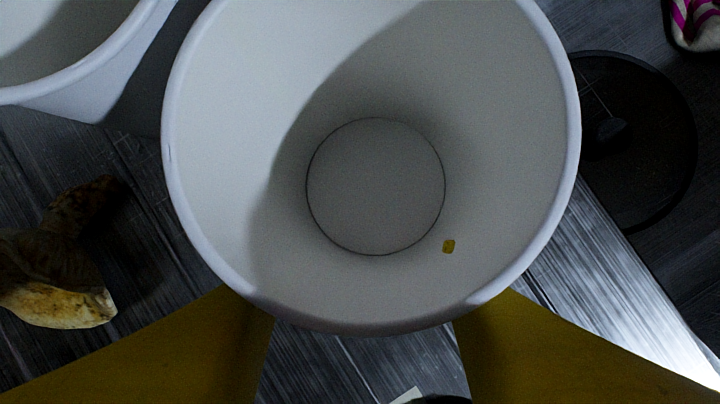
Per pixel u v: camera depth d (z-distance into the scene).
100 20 0.175
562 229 0.191
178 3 0.106
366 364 0.190
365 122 0.190
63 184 0.203
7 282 0.176
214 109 0.105
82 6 0.165
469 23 0.104
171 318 0.092
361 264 0.159
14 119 0.207
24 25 0.146
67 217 0.183
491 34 0.101
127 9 0.181
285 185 0.161
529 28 0.089
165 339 0.085
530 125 0.101
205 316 0.093
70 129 0.205
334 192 0.188
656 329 0.185
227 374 0.081
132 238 0.199
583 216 0.191
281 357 0.192
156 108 0.131
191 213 0.088
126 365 0.078
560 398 0.071
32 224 0.202
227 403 0.079
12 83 0.131
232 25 0.097
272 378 0.191
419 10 0.110
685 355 0.184
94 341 0.196
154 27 0.101
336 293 0.107
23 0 0.145
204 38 0.092
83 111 0.116
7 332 0.198
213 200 0.100
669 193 0.371
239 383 0.087
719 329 0.255
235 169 0.118
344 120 0.186
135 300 0.197
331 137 0.190
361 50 0.134
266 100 0.129
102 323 0.193
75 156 0.204
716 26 0.361
